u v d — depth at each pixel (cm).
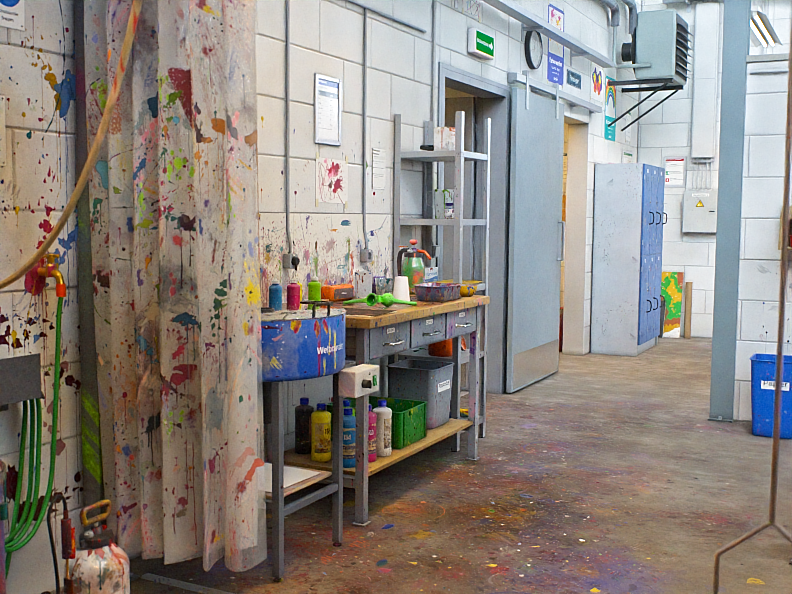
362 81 475.7
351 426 391.0
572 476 458.1
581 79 815.8
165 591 313.3
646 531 378.1
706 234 985.2
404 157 506.3
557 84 726.9
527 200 679.6
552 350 748.2
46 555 305.4
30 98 291.4
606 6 877.4
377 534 372.1
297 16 420.8
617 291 861.5
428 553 351.5
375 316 379.7
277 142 411.6
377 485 440.0
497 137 658.4
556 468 472.5
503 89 647.4
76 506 316.2
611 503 415.0
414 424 435.4
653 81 874.6
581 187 849.9
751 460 490.8
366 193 484.7
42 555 303.9
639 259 850.4
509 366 667.3
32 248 294.8
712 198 969.9
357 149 474.3
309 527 379.6
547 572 333.5
